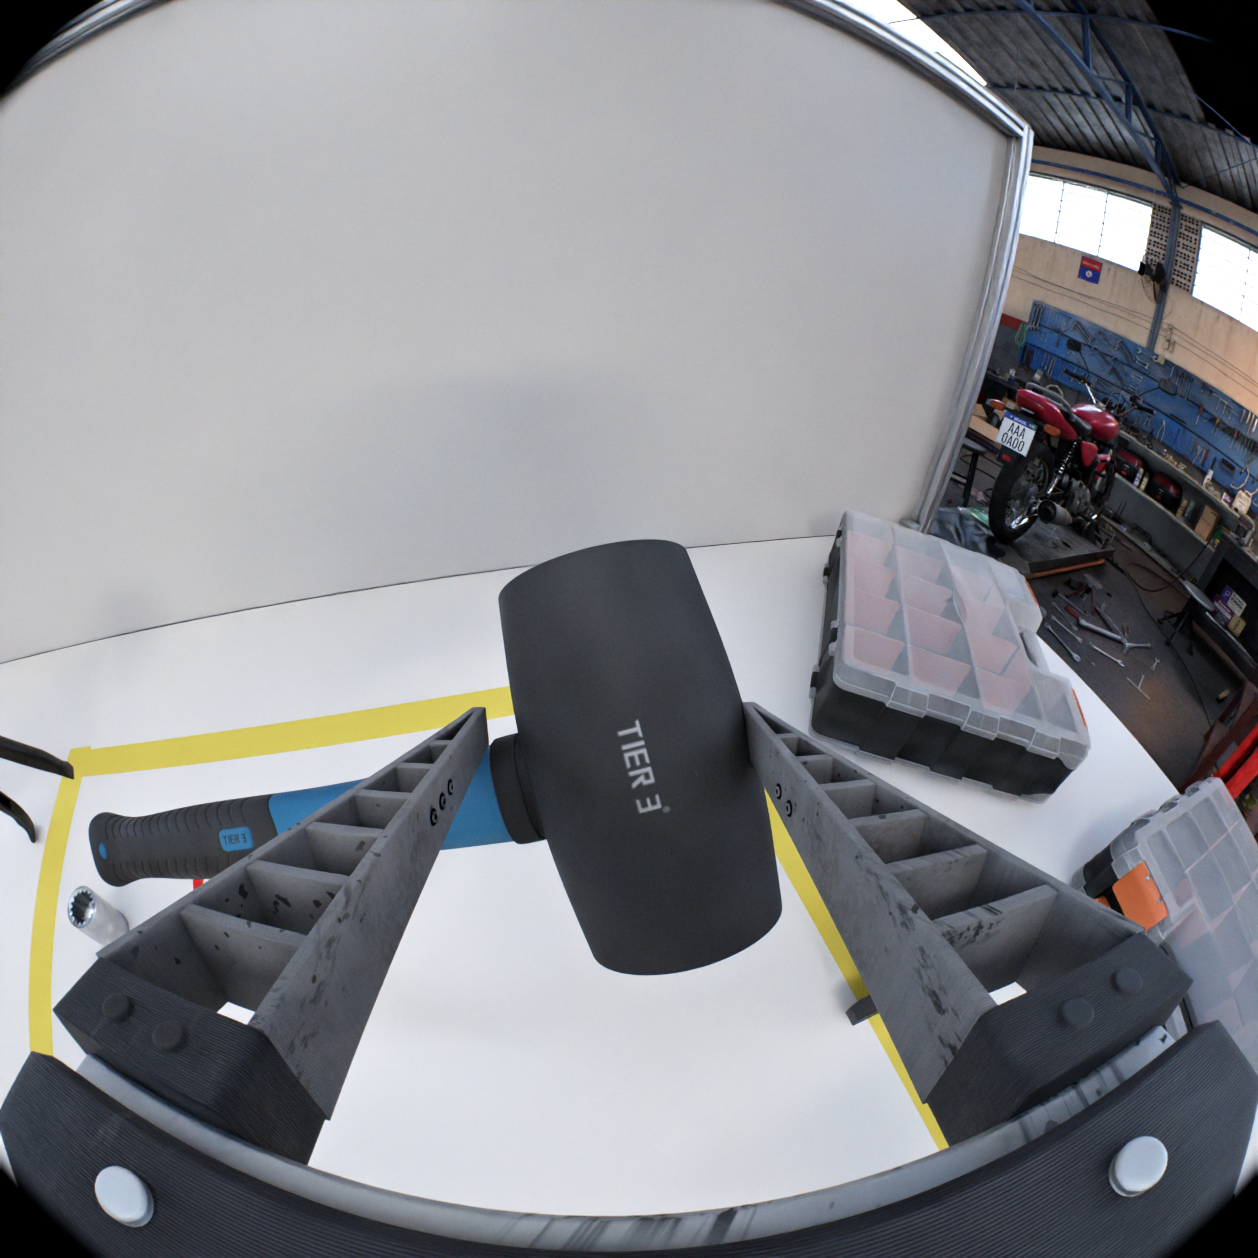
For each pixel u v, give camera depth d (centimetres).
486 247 39.3
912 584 53.3
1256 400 211.5
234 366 36.4
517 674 14.3
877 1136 20.3
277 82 19.9
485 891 33.3
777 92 34.4
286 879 6.2
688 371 54.9
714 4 25.5
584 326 47.9
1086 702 54.9
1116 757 47.2
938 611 56.1
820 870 8.6
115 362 29.2
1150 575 311.1
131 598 44.0
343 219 32.4
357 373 42.5
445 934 30.3
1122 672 193.8
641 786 12.3
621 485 61.6
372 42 20.9
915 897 6.6
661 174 39.1
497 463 54.3
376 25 19.6
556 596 13.5
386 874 7.2
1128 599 262.0
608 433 56.7
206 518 43.9
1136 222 262.4
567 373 50.6
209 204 25.2
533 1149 19.9
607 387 53.1
